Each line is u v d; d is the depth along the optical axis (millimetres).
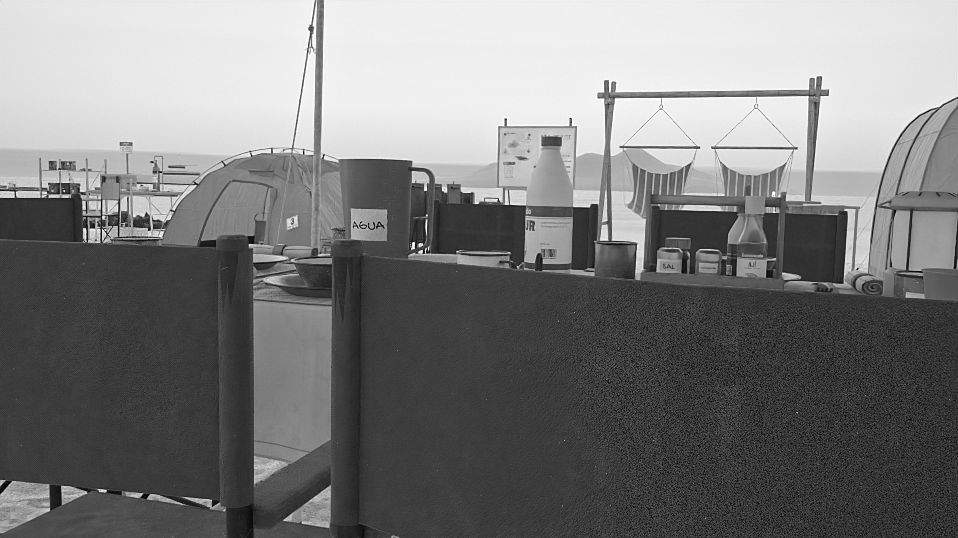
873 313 428
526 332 522
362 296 602
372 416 605
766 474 454
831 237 2229
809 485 446
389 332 589
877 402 431
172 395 657
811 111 8864
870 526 437
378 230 1563
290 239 8632
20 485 2416
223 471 645
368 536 630
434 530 578
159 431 662
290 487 708
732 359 455
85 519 1111
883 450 432
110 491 1228
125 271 654
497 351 536
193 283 645
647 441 479
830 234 2230
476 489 554
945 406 419
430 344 568
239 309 631
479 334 544
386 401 596
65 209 2151
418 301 572
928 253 1284
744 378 454
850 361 434
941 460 422
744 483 459
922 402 423
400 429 590
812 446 444
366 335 603
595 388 496
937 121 7466
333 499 620
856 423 435
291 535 1077
